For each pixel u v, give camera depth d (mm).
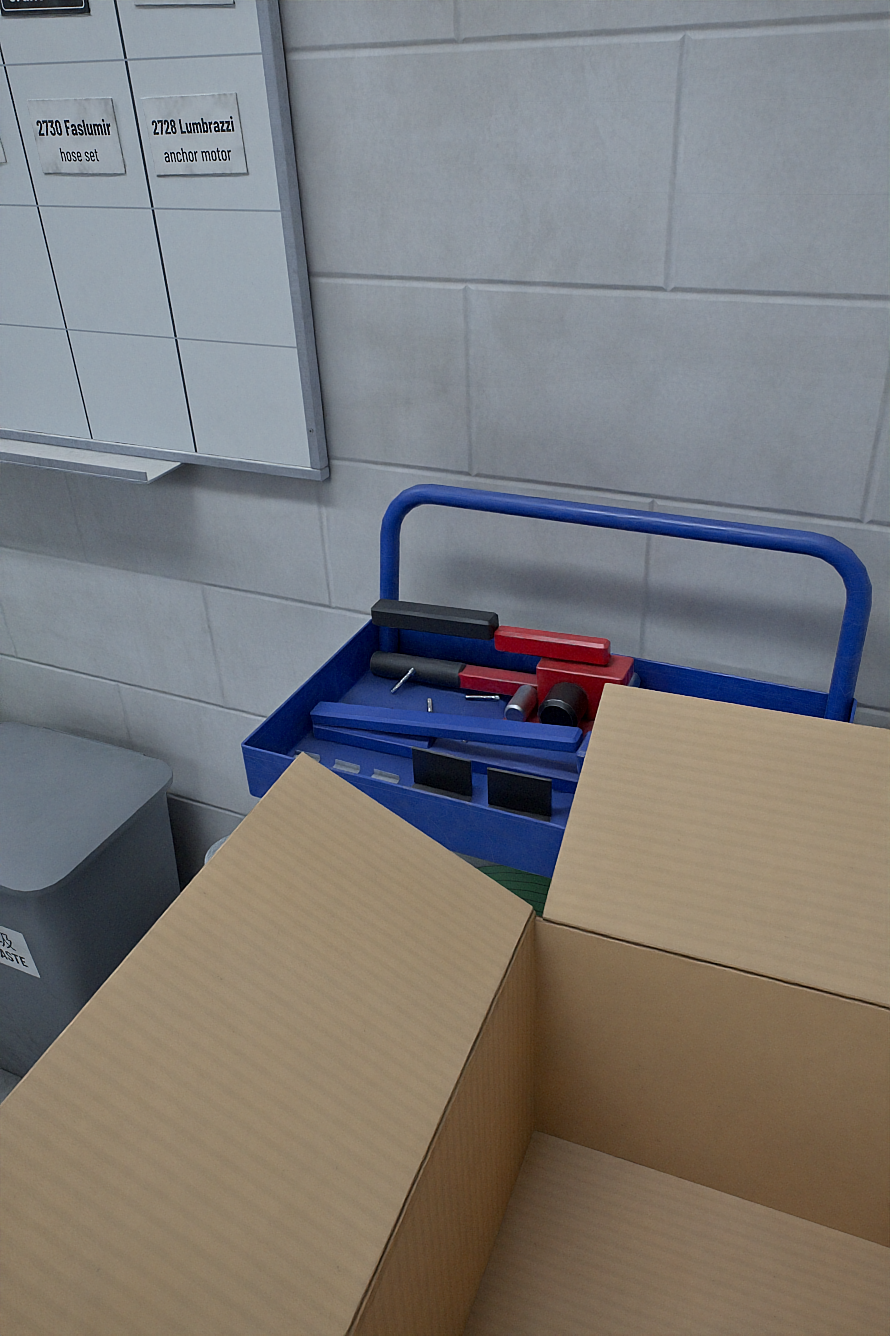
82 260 1170
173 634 1443
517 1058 478
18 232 1189
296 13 953
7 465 1417
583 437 1038
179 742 1557
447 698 1097
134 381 1225
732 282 907
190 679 1475
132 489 1339
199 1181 326
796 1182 487
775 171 852
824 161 834
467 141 944
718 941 441
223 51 981
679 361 960
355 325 1085
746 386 946
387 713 1004
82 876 1365
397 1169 355
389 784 884
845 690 951
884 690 1035
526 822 838
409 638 1156
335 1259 327
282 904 408
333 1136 353
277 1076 359
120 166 1087
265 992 379
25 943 1392
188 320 1149
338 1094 364
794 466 963
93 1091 331
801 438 948
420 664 1107
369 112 969
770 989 433
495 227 972
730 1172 502
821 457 949
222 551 1325
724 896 450
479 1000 416
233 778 1545
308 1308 314
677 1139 504
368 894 429
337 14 938
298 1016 378
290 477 1220
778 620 1046
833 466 948
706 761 484
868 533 965
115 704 1578
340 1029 382
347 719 1013
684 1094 486
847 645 937
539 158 925
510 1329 462
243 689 1438
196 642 1431
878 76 792
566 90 888
